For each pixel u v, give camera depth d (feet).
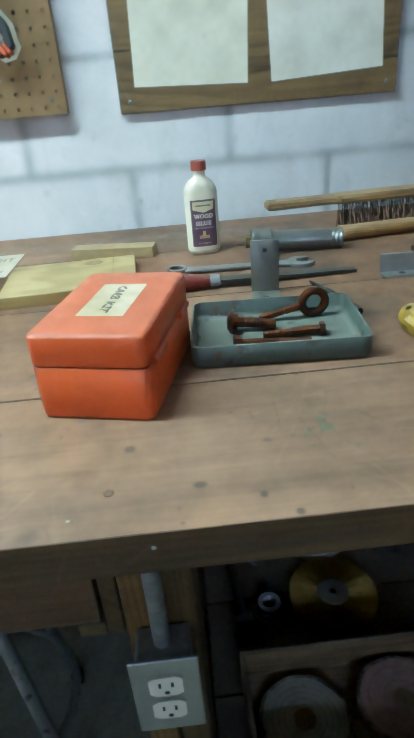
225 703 3.093
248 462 1.392
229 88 3.390
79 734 3.642
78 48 3.262
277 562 3.957
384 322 2.087
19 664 2.637
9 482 1.392
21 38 3.148
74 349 1.516
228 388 1.731
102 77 3.344
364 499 1.242
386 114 3.568
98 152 3.544
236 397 1.679
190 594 1.783
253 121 3.527
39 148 3.506
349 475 1.319
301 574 3.770
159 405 1.627
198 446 1.469
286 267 2.764
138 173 3.624
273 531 1.223
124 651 4.153
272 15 3.224
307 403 1.619
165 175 3.643
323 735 2.845
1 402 1.762
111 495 1.317
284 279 2.605
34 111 3.331
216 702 3.102
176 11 3.178
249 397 1.673
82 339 1.497
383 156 3.692
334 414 1.557
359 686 3.012
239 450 1.440
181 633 1.794
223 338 2.035
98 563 1.228
